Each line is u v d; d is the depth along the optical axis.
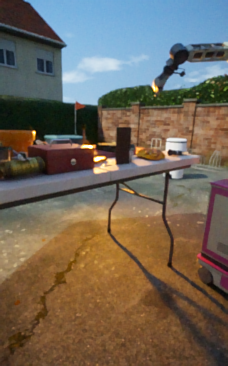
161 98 6.758
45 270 1.342
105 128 8.189
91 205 2.432
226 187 1.081
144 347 0.897
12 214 2.129
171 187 3.255
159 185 3.342
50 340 0.913
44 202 2.475
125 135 0.918
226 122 5.042
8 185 0.578
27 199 0.639
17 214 2.133
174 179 3.720
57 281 1.252
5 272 1.312
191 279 1.305
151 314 1.054
